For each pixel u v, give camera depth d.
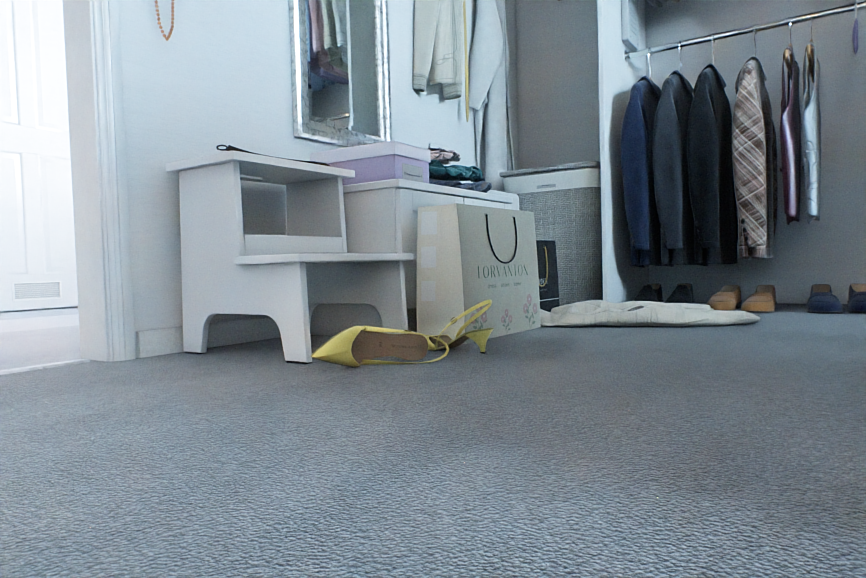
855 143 2.361
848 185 2.380
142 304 1.470
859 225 2.366
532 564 0.406
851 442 0.647
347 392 0.981
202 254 1.452
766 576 0.382
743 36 2.556
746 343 1.400
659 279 2.792
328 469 0.609
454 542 0.441
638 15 2.681
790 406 0.808
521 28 3.108
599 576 0.388
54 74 3.656
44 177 3.612
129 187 1.444
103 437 0.753
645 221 2.283
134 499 0.543
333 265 1.683
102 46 1.382
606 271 2.328
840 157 2.390
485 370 1.146
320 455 0.655
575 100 2.970
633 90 2.295
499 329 1.673
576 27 2.949
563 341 1.526
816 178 2.024
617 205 2.433
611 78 2.375
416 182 1.696
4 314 3.293
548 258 2.077
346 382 1.066
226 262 1.405
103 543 0.456
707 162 2.144
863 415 0.753
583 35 2.932
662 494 0.520
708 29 2.628
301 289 1.276
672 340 1.487
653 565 0.400
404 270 1.653
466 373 1.120
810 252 2.460
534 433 0.716
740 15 2.558
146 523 0.490
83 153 1.415
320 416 0.827
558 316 1.914
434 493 0.537
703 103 2.147
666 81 2.235
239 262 1.349
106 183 1.393
